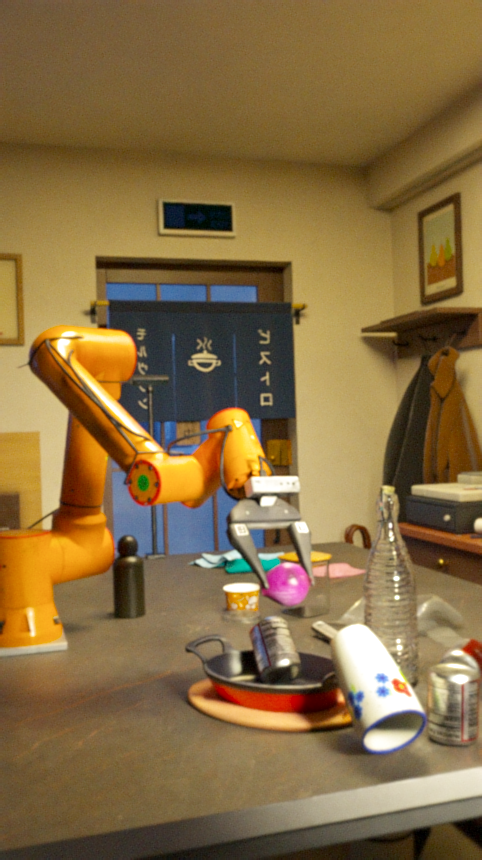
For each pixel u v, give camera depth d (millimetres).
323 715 1156
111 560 1757
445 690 1061
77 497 1685
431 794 976
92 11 2279
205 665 1262
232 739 1109
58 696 1311
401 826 975
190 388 3423
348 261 3719
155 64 2624
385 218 3774
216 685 1221
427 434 3129
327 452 3685
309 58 2615
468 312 3067
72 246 3361
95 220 3388
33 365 1544
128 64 2618
